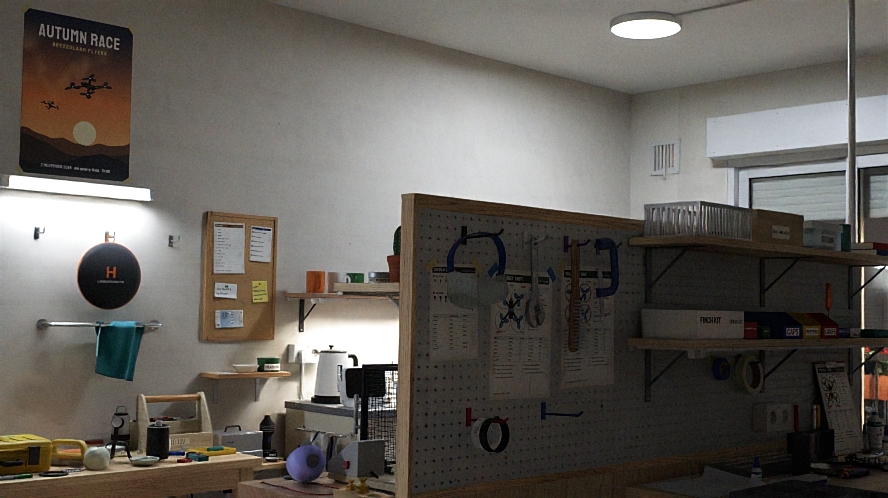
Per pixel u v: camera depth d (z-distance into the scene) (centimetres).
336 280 454.5
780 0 435.2
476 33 497.0
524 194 561.4
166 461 364.5
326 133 471.2
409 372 221.5
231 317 433.5
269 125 450.3
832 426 338.9
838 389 348.3
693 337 262.5
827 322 318.1
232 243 434.7
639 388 276.8
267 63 450.5
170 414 414.3
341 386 430.1
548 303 252.4
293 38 460.2
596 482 263.2
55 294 383.8
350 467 263.7
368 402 277.9
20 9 377.8
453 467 229.4
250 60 444.6
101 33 398.8
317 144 467.6
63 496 330.4
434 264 226.9
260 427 435.3
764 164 566.4
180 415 417.3
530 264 248.6
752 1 433.3
